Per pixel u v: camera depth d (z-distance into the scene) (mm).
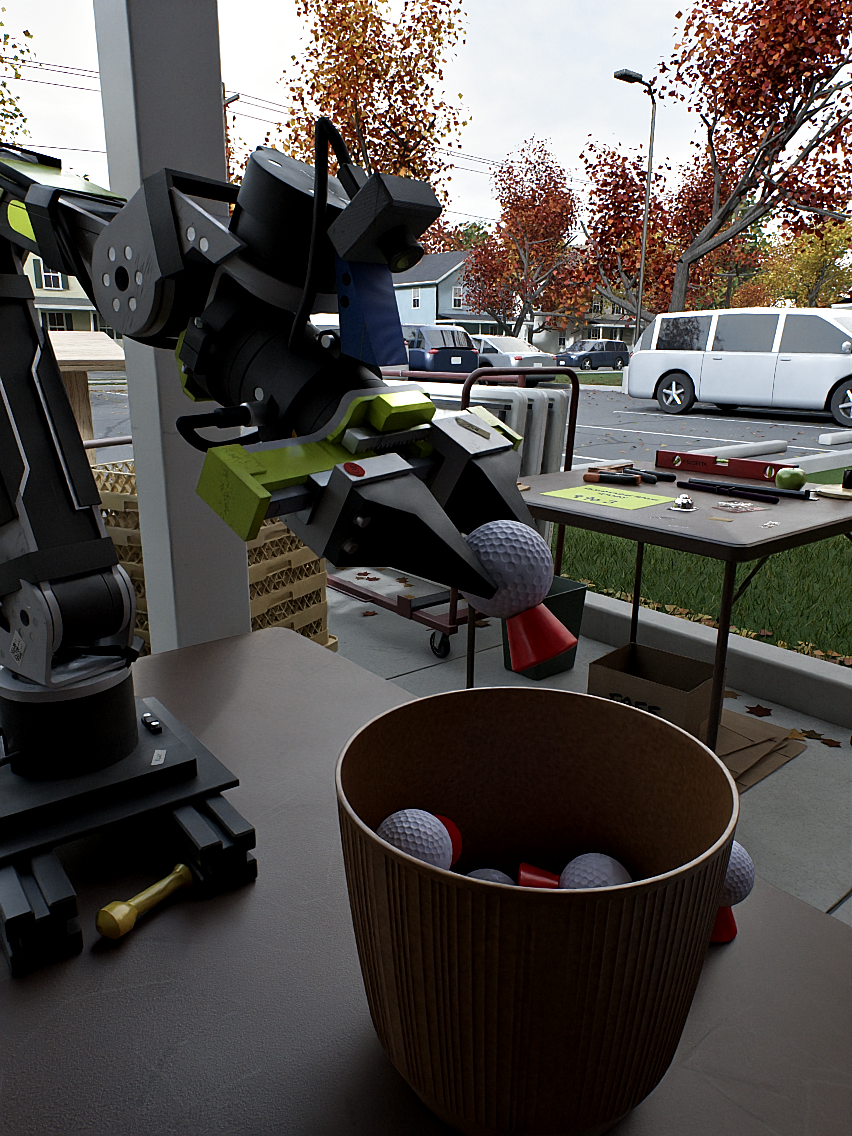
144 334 413
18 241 458
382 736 444
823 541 4684
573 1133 353
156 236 380
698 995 465
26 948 473
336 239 338
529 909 303
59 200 435
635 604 2771
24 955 473
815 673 2432
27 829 539
